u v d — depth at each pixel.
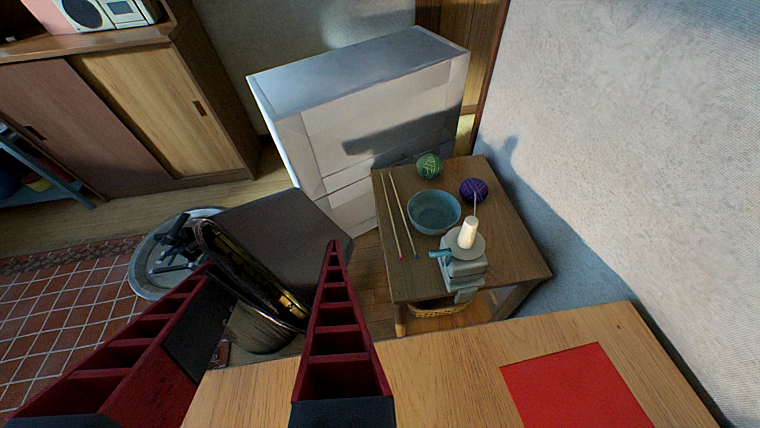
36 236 1.626
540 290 0.728
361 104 0.935
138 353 0.087
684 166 0.359
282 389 0.403
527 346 0.416
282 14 1.451
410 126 1.127
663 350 0.401
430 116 1.146
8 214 1.756
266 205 0.142
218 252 0.109
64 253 1.527
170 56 1.214
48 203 1.793
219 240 0.108
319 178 1.062
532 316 0.443
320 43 1.580
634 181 0.429
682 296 0.385
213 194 1.741
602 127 0.470
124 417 0.072
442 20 1.576
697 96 0.334
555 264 0.650
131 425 0.074
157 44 1.173
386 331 1.167
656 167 0.393
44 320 1.294
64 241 1.588
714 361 0.359
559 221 0.614
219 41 1.504
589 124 0.495
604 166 0.478
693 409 0.358
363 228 1.442
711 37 0.313
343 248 0.179
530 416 0.365
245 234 0.111
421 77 0.984
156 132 1.475
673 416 0.355
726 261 0.331
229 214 0.113
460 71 1.056
